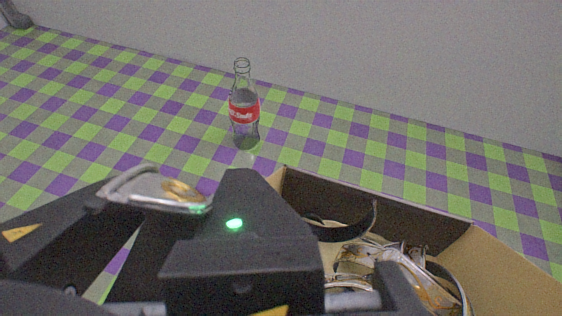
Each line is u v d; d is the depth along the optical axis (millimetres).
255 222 91
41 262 84
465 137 582
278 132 564
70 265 96
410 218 383
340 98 623
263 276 59
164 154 519
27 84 608
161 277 60
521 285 275
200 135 549
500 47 453
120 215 127
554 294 240
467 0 420
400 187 502
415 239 413
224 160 517
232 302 61
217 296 61
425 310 55
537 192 511
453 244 398
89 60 666
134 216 139
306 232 84
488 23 433
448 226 370
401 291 59
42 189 465
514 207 490
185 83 635
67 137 530
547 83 470
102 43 708
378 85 571
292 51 573
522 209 489
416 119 603
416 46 492
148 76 643
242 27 567
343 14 490
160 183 93
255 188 116
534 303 256
